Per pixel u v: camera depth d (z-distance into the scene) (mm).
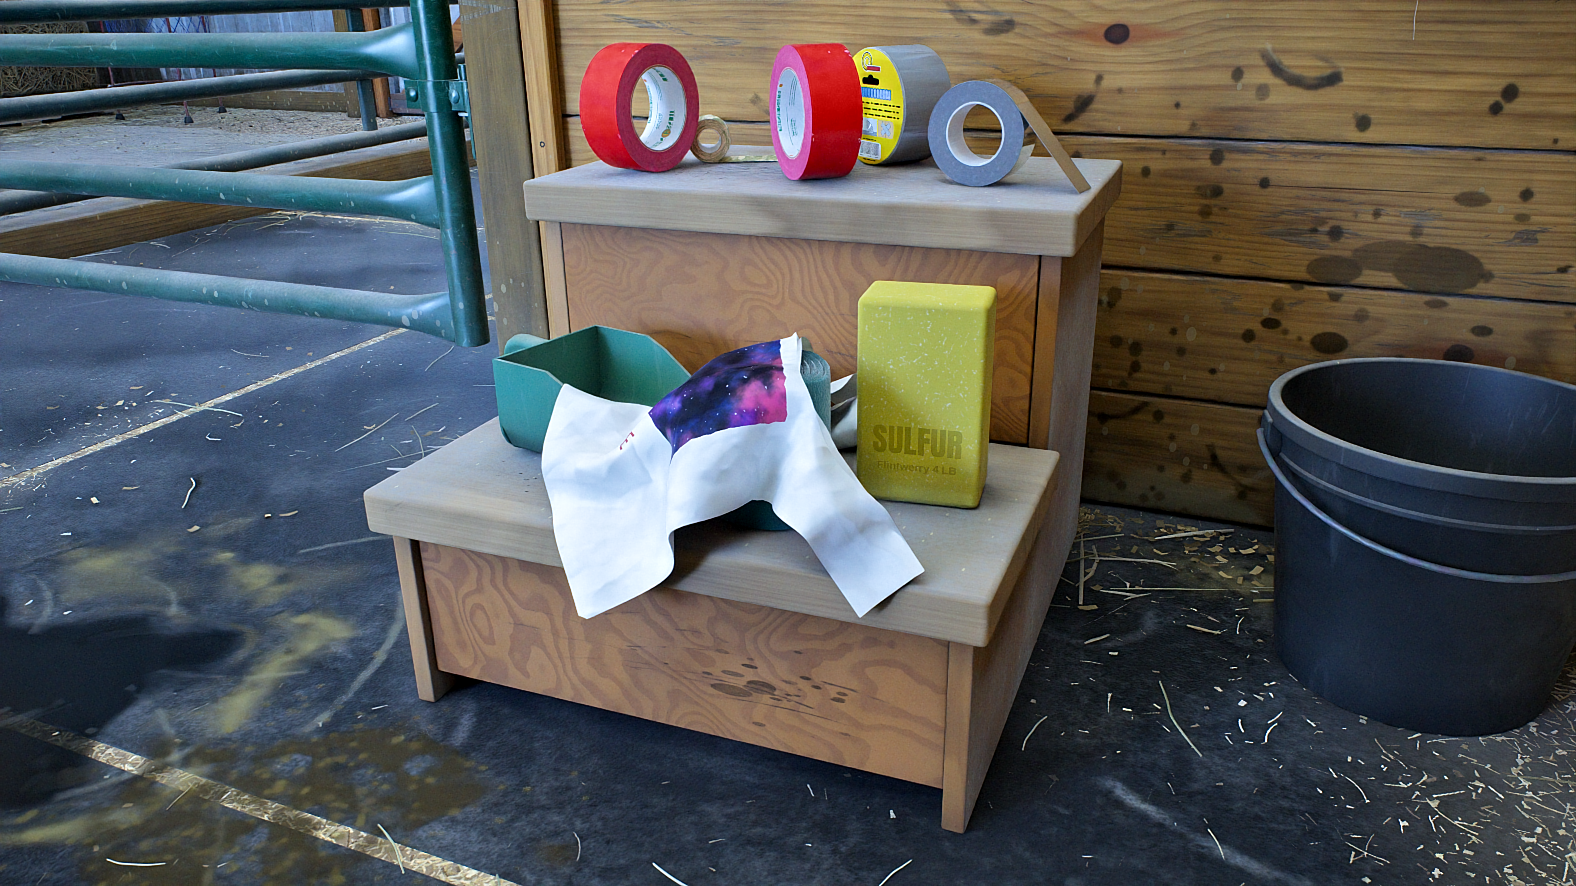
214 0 3041
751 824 878
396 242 2873
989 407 908
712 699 918
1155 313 1283
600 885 821
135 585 1243
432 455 1018
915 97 1093
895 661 839
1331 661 995
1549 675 952
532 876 830
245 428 1680
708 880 824
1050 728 984
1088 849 847
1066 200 963
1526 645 918
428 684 1025
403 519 942
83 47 1796
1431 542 890
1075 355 1107
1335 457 914
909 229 974
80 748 977
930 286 884
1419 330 1182
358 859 849
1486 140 1100
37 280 2047
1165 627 1133
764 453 832
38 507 1434
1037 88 1249
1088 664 1074
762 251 1048
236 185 1771
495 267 1598
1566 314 1124
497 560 951
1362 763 935
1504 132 1092
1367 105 1129
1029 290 969
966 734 830
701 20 1376
